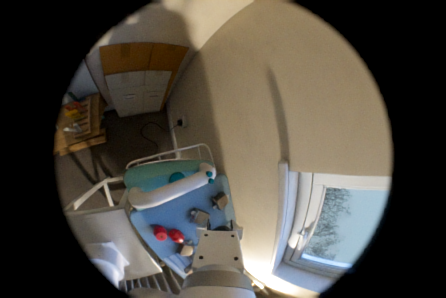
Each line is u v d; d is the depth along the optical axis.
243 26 0.212
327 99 0.157
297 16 0.083
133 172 0.191
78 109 0.210
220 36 0.297
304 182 0.376
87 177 0.484
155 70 0.450
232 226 0.196
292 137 0.257
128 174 0.181
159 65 0.428
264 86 0.270
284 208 0.290
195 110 0.594
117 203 0.683
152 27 0.173
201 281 0.052
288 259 0.479
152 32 0.200
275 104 0.266
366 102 0.078
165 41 0.286
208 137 0.561
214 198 0.376
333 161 0.181
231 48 0.292
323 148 0.197
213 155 0.569
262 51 0.223
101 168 0.601
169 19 0.166
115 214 0.188
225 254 0.109
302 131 0.231
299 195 0.402
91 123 0.334
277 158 0.308
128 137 0.787
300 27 0.105
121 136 0.739
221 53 0.333
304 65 0.163
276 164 0.315
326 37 0.075
